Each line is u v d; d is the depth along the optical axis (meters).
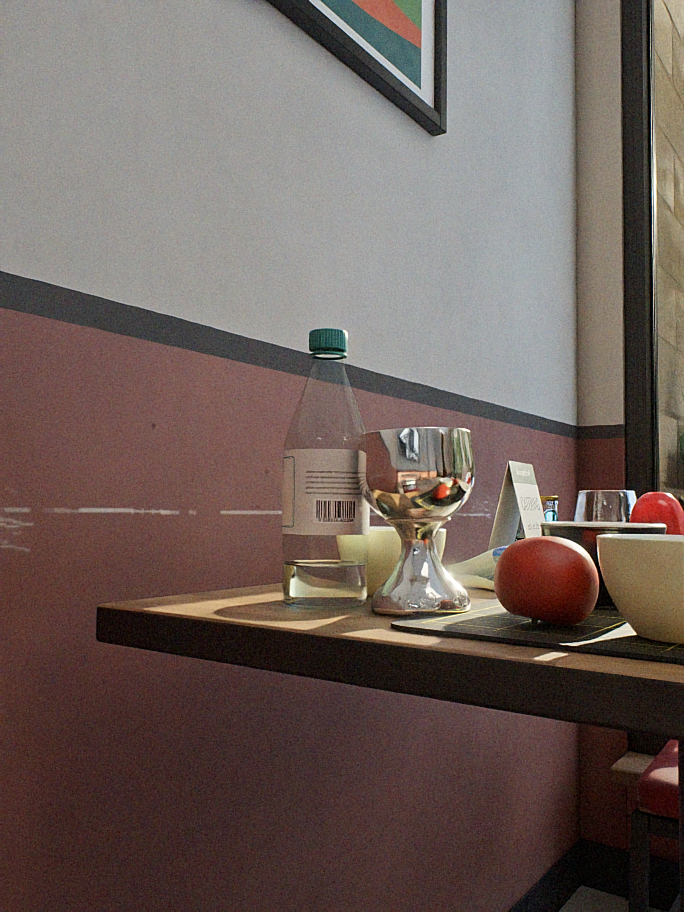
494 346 1.433
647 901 1.060
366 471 0.570
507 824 1.429
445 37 1.249
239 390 0.872
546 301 1.654
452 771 1.260
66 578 0.685
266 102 0.922
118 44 0.746
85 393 0.706
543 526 0.614
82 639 0.697
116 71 0.743
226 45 0.868
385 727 1.101
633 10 1.796
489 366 1.413
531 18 1.622
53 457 0.677
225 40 0.867
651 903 1.640
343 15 1.035
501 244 1.469
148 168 0.772
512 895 1.440
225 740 0.841
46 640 0.668
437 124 1.220
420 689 0.445
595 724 0.389
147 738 0.754
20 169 0.658
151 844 0.755
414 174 1.206
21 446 0.653
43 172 0.676
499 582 0.501
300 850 0.940
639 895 1.056
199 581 0.815
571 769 1.710
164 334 0.784
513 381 1.500
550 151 1.695
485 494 1.386
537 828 1.545
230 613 0.566
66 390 0.690
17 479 0.649
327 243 1.015
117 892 0.721
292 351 0.951
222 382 0.850
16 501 0.648
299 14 0.949
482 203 1.405
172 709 0.781
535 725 1.549
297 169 0.967
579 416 1.797
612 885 1.695
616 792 1.705
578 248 1.820
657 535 0.507
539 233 1.630
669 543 0.421
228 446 0.855
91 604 0.706
